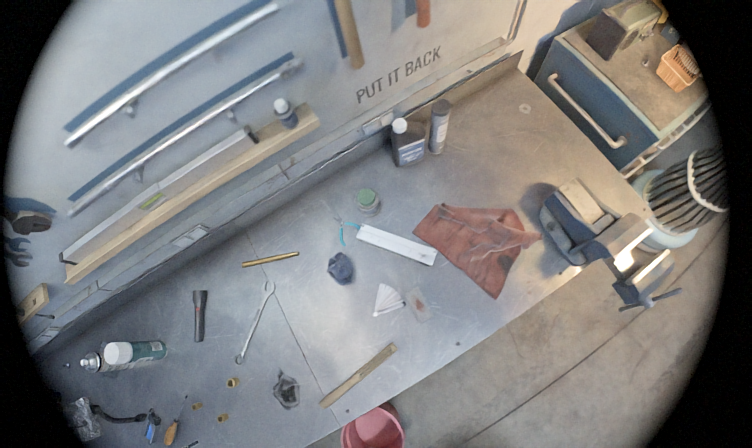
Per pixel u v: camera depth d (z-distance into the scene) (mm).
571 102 1127
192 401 949
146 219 750
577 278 1726
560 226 945
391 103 982
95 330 1071
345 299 988
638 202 949
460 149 1092
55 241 688
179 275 1091
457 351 897
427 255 943
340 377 918
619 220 799
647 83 967
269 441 884
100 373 1016
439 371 1684
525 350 1653
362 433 1630
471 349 1696
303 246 1061
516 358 1647
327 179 1126
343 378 916
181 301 1060
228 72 609
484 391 1620
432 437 1583
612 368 1550
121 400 976
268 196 1106
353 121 981
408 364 905
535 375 1606
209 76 593
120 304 1066
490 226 953
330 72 753
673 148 1867
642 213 936
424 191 1063
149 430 907
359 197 985
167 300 1068
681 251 1668
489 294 931
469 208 993
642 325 1589
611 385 1524
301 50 658
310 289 1012
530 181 1023
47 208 602
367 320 959
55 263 744
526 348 1655
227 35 506
